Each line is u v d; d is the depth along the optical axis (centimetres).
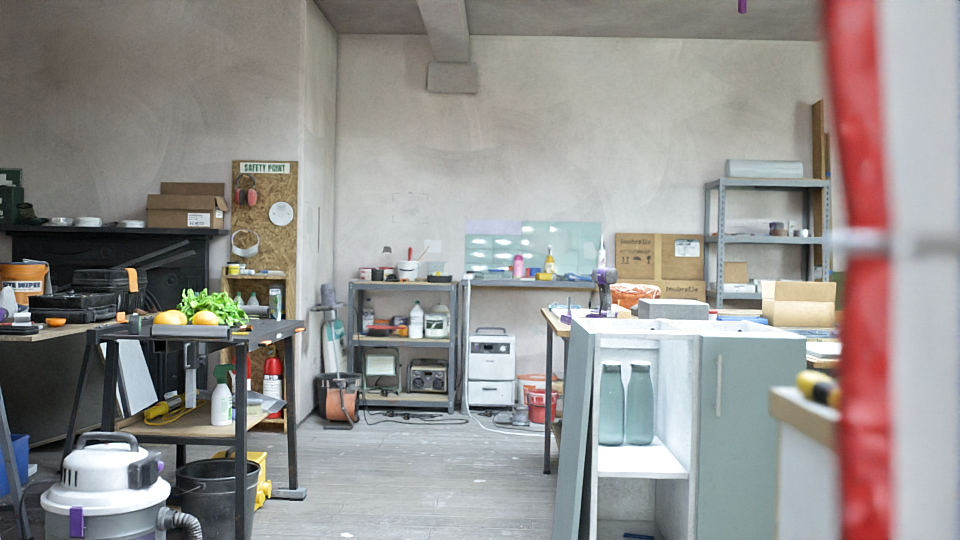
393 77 593.4
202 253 493.5
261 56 497.1
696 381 235.7
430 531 322.2
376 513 341.8
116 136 499.8
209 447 448.3
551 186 592.2
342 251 596.2
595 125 590.8
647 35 582.6
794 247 589.1
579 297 593.0
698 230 590.4
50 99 500.3
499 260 592.9
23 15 499.9
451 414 553.8
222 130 498.3
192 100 498.4
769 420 233.5
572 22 554.0
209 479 290.8
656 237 586.2
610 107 590.4
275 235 497.3
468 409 550.0
